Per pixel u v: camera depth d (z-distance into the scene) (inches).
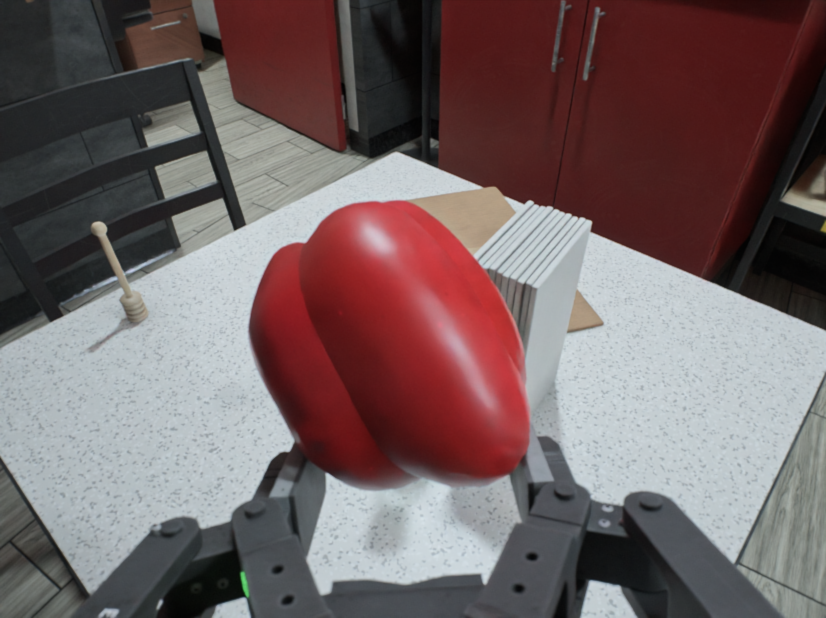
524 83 63.57
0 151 30.78
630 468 17.21
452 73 69.84
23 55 54.73
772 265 72.24
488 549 15.35
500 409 5.62
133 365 20.50
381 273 5.62
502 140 69.62
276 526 5.23
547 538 4.50
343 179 30.76
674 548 4.56
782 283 70.90
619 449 17.73
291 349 5.86
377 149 97.17
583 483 16.84
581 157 63.20
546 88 61.98
